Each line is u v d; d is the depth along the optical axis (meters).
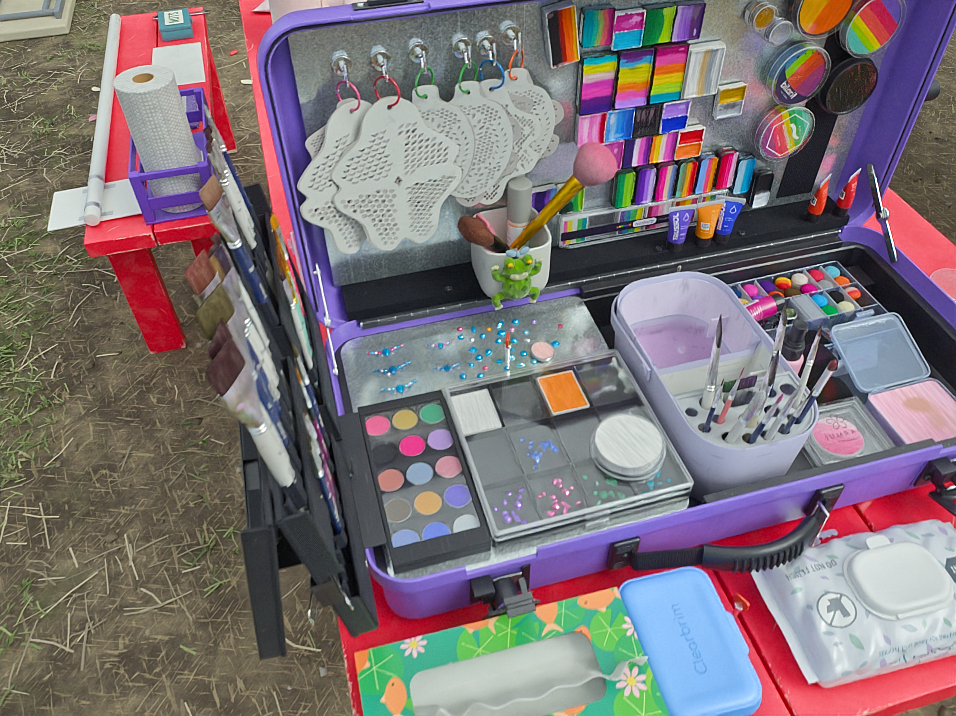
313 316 0.828
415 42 0.726
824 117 0.924
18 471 1.782
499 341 0.880
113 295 2.201
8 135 2.819
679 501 0.732
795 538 0.720
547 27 0.739
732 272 0.969
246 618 1.529
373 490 0.719
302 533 0.492
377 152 0.764
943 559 0.720
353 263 0.889
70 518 1.693
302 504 0.516
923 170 2.587
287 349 0.658
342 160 0.755
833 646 0.672
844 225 0.994
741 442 0.728
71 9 3.527
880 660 0.674
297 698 1.421
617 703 0.605
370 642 0.726
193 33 2.362
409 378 0.845
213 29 3.426
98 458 1.804
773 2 0.802
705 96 0.860
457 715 0.592
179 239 1.702
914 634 0.676
